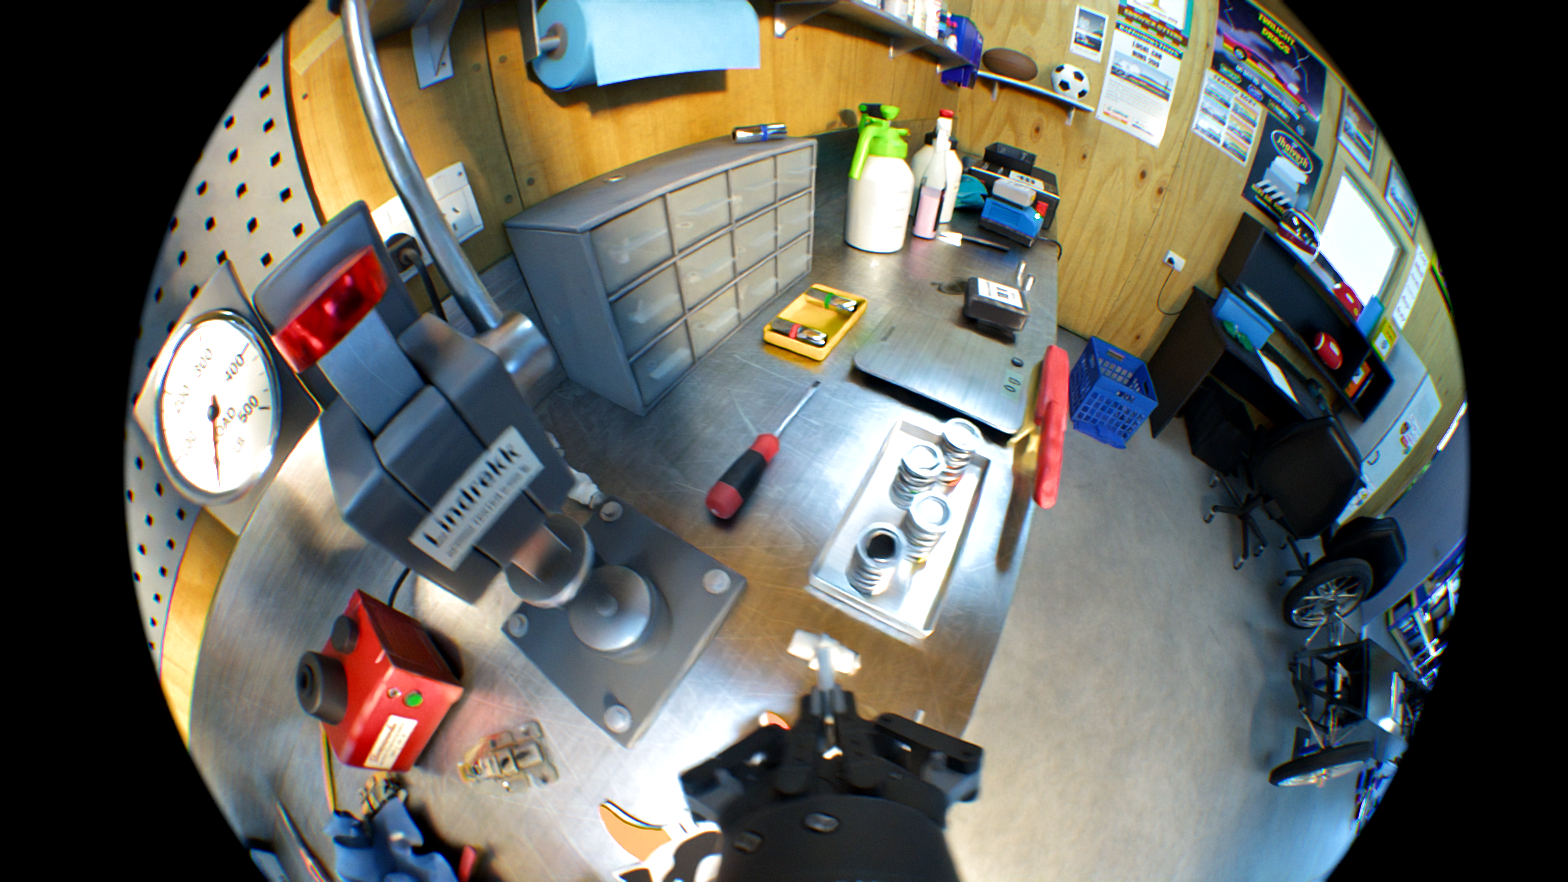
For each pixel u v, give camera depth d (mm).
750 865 66
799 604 321
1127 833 622
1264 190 713
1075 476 1445
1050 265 755
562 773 224
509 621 280
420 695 193
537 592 168
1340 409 865
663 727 257
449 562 99
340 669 148
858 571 296
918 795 108
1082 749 840
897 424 420
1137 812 659
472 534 105
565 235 266
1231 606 1039
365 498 66
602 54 194
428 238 100
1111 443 1548
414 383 84
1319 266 678
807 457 410
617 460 403
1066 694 954
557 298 345
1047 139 1365
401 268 188
